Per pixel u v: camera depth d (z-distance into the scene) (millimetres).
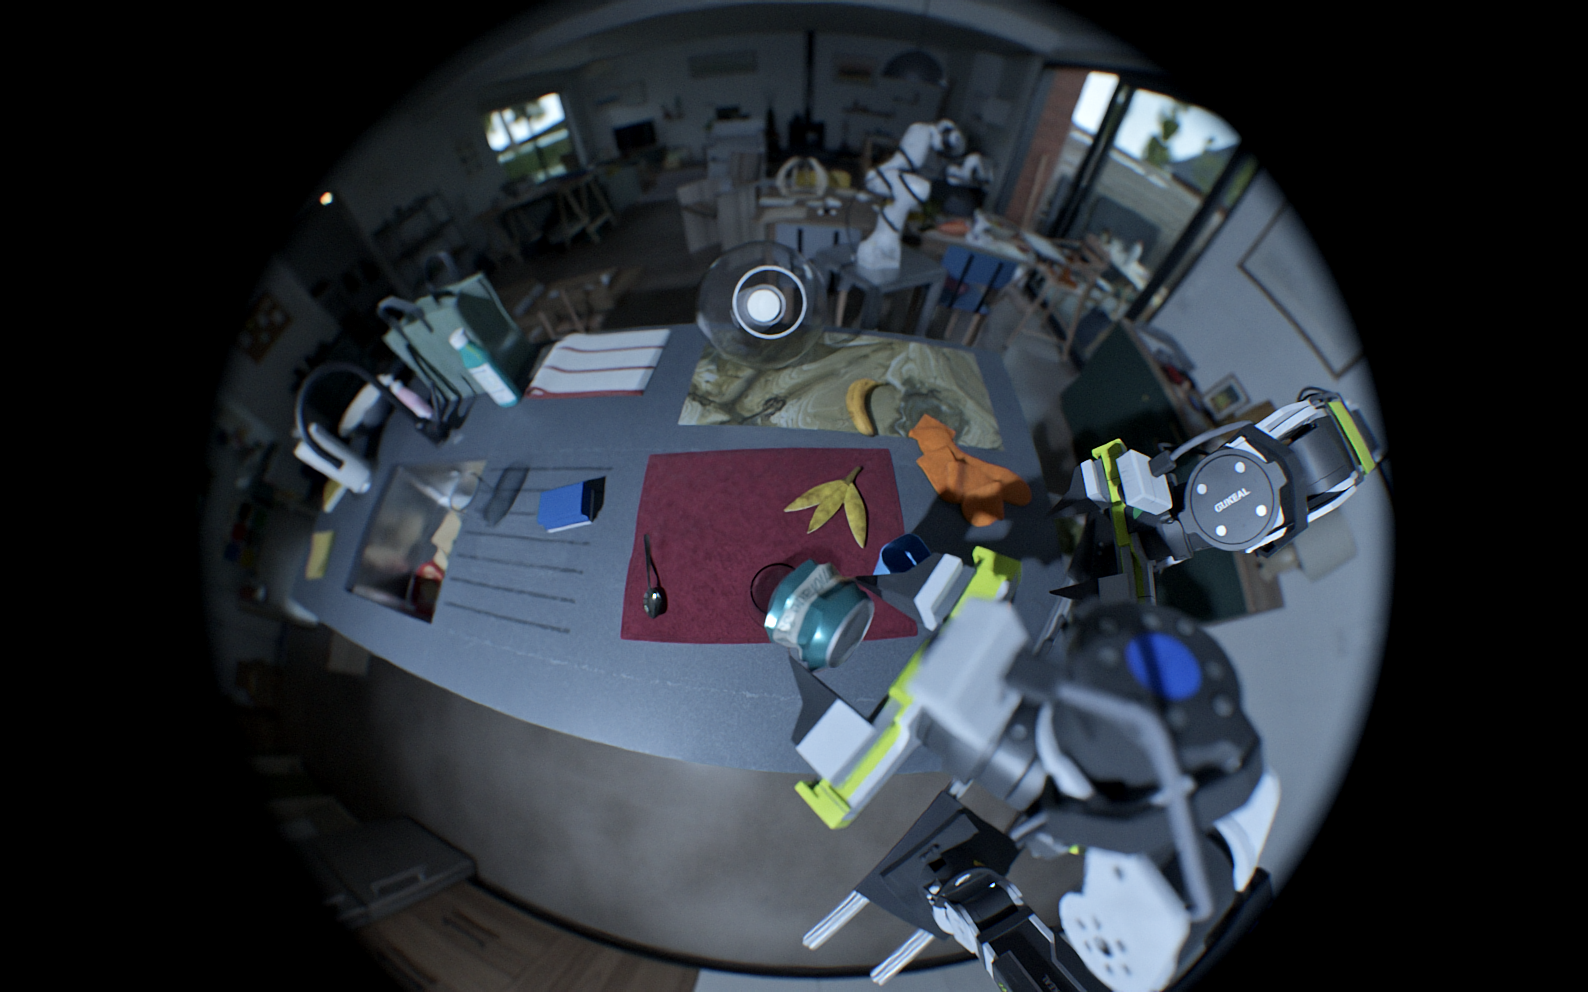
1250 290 557
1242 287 593
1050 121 1553
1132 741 57
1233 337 740
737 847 1029
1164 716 56
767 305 519
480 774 1042
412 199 1487
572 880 905
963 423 623
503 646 451
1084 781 72
